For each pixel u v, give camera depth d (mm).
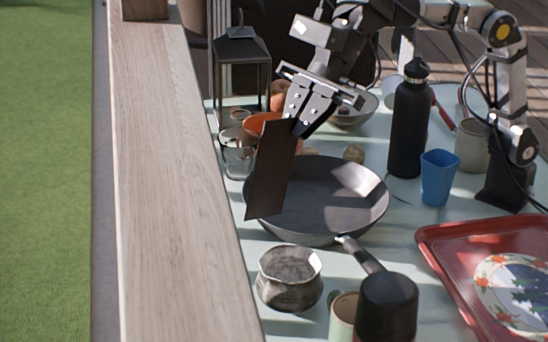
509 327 1235
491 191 1536
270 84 1710
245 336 755
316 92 1168
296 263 1302
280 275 1306
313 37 1105
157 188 973
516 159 1463
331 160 1585
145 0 1439
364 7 1148
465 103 1458
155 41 1376
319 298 1244
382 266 1251
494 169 1514
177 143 1071
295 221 1465
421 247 1380
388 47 4063
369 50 2656
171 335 753
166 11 1458
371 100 1808
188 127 1110
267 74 1697
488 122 1488
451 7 1242
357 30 1154
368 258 1276
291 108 1183
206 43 3968
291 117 1168
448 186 1499
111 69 1274
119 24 1441
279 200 1238
